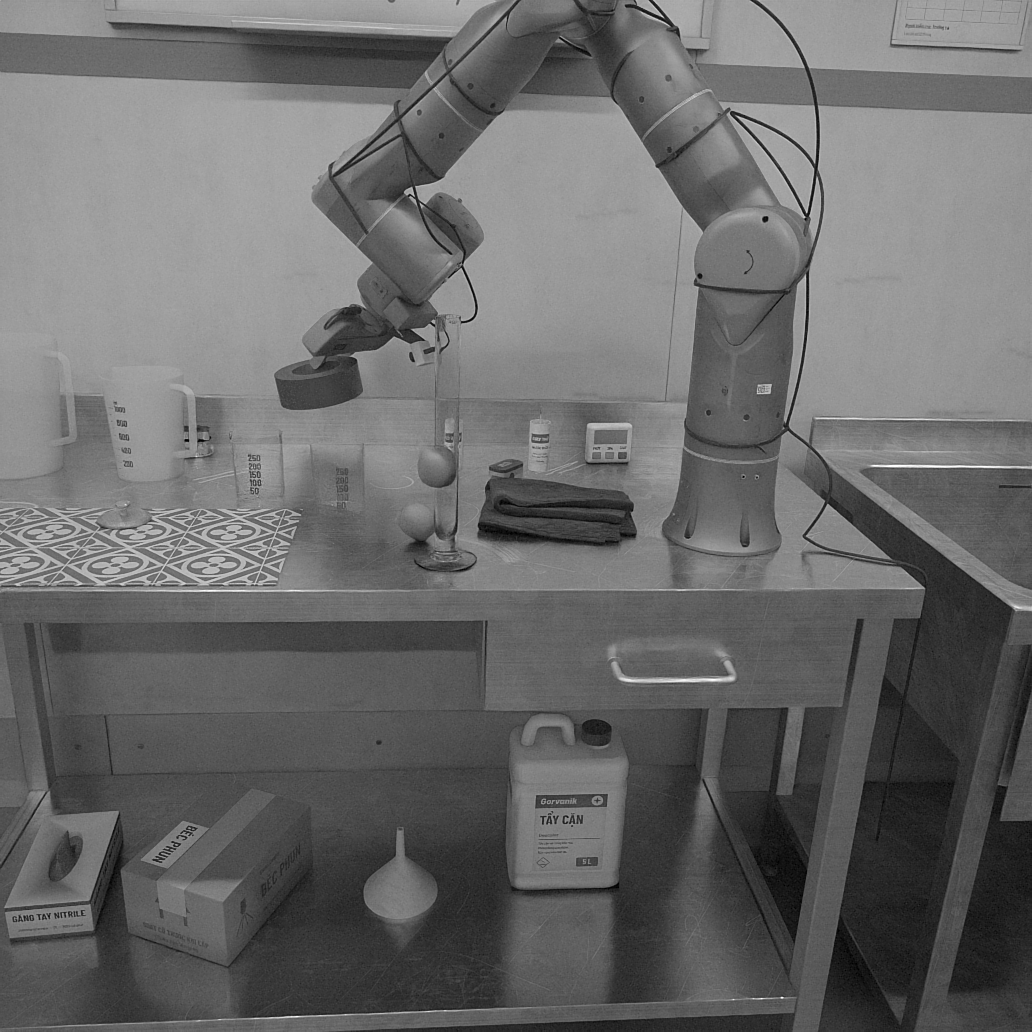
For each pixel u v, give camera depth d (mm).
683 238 1659
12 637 1698
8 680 1846
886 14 1563
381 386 1707
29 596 1082
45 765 1791
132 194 1568
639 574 1178
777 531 1298
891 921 1611
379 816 1760
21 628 1694
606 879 1590
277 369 1683
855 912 1628
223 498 1386
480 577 1154
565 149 1595
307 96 1538
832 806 1293
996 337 1763
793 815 1866
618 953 1474
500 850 1684
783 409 1225
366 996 1383
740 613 1158
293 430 1651
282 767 1950
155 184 1566
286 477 1485
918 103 1612
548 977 1426
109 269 1605
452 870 1633
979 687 1215
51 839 1578
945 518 1693
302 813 1574
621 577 1168
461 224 1396
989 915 1632
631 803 1820
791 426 1792
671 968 1450
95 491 1397
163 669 1863
